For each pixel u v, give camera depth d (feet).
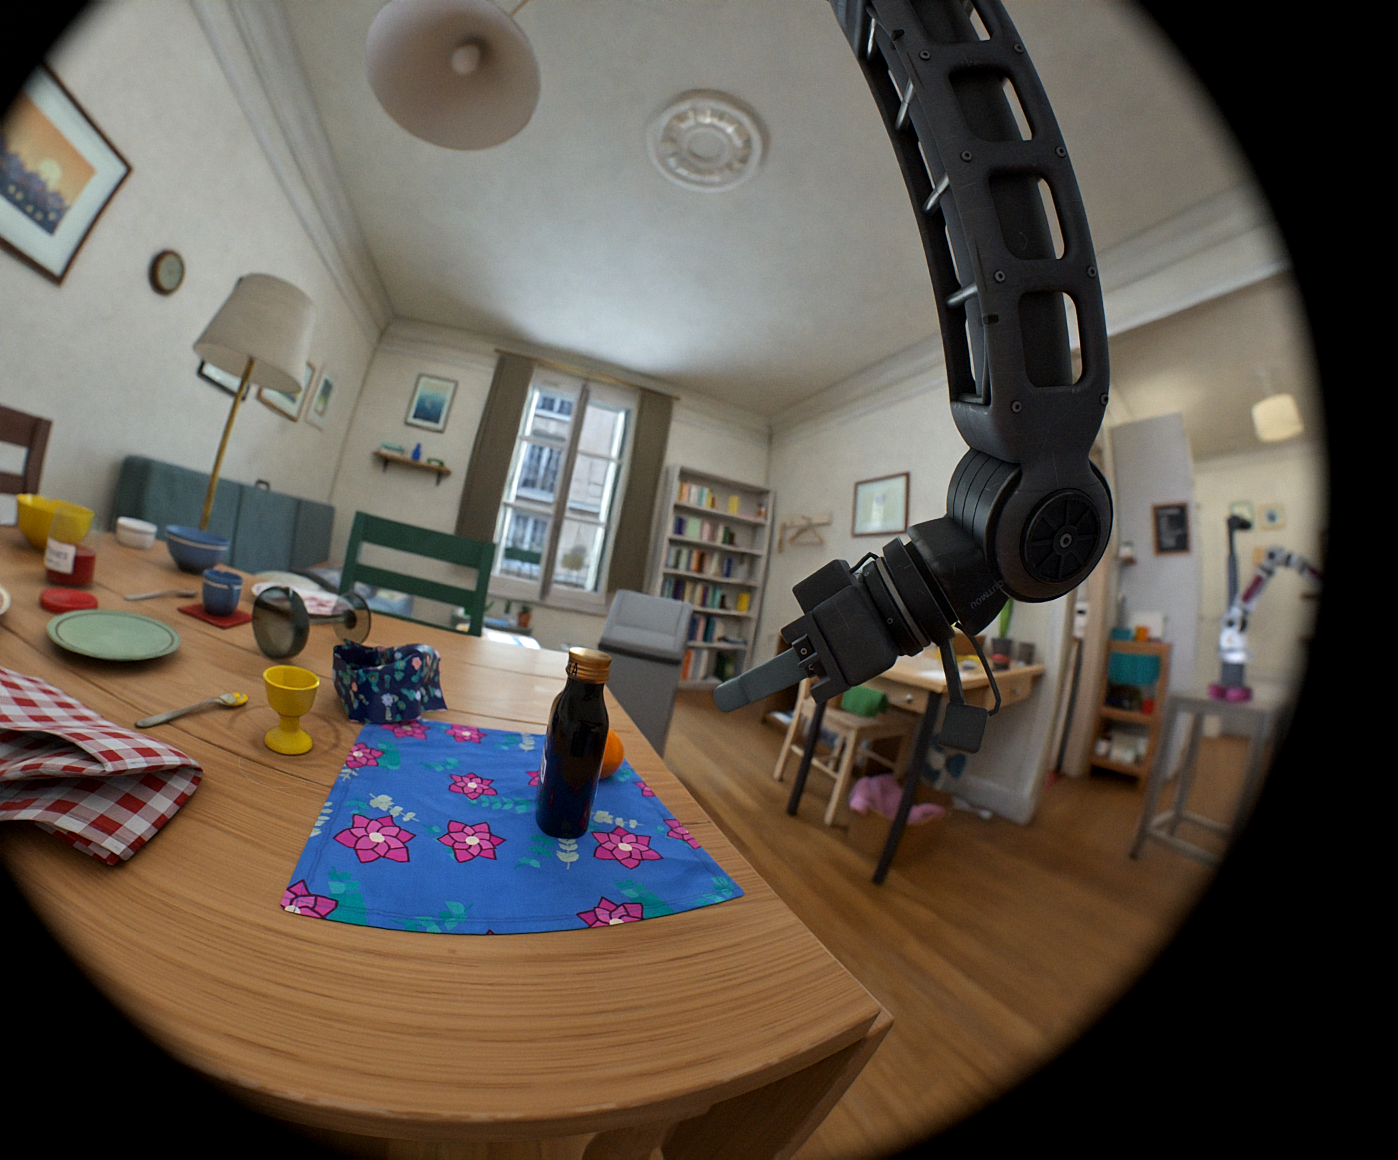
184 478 3.477
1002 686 3.270
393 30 1.369
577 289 8.201
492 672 1.940
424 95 1.942
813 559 9.878
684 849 0.754
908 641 0.580
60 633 0.509
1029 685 3.498
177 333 3.284
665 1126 0.255
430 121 2.103
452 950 0.370
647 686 5.083
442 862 0.568
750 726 7.962
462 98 2.058
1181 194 1.524
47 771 0.184
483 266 7.714
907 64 0.339
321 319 6.931
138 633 0.794
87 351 2.026
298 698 0.750
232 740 0.649
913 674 3.336
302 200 4.799
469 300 9.091
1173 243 1.984
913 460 7.256
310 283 6.068
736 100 3.468
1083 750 3.847
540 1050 0.233
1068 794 3.366
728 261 6.496
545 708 1.610
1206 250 1.591
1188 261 1.873
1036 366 0.407
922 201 0.539
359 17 2.425
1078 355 3.904
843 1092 0.223
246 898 0.300
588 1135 0.594
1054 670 3.515
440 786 0.838
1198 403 3.877
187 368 3.646
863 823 3.411
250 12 1.822
